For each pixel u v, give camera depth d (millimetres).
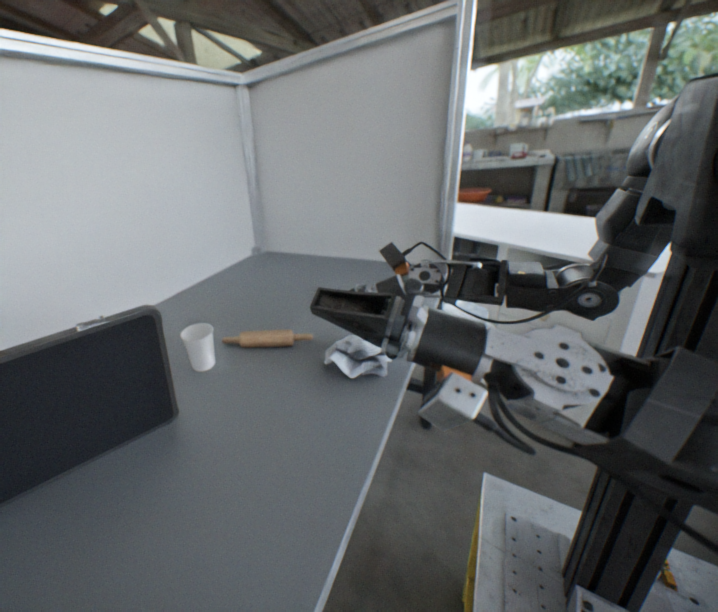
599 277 452
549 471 1151
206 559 397
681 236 281
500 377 268
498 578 550
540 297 493
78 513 473
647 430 204
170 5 2007
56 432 469
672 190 306
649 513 391
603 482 432
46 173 846
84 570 403
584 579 465
